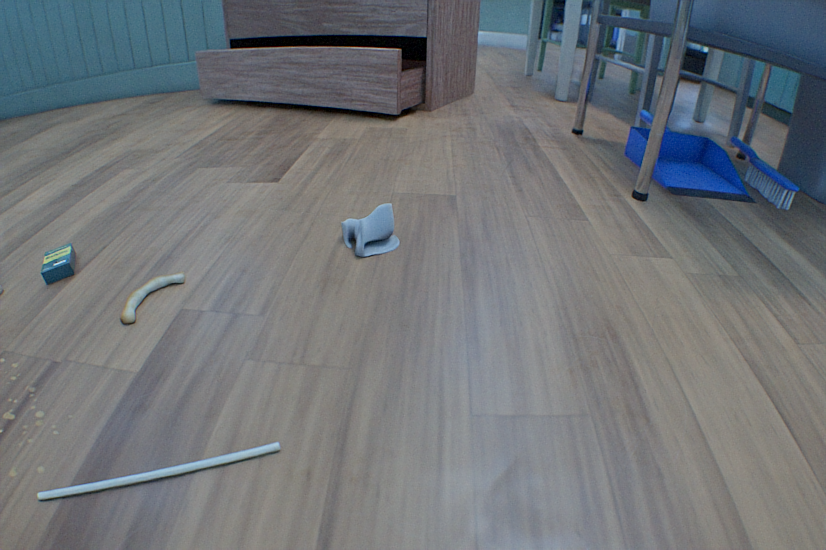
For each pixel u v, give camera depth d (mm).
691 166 840
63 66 1417
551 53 3139
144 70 1445
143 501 231
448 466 273
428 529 236
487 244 518
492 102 1229
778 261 515
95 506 221
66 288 418
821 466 245
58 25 1306
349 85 977
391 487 259
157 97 1446
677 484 252
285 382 330
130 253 484
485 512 245
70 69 1429
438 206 601
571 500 250
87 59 1409
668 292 444
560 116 1132
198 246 500
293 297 422
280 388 325
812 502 221
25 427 259
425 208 595
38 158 877
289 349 361
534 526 236
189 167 741
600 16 790
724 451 270
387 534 232
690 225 593
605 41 1867
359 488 258
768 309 419
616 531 229
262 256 484
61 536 198
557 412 311
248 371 337
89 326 368
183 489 244
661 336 383
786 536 205
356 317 400
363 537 230
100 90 1485
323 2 1035
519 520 240
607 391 327
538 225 564
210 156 790
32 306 387
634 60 1591
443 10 966
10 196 666
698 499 240
